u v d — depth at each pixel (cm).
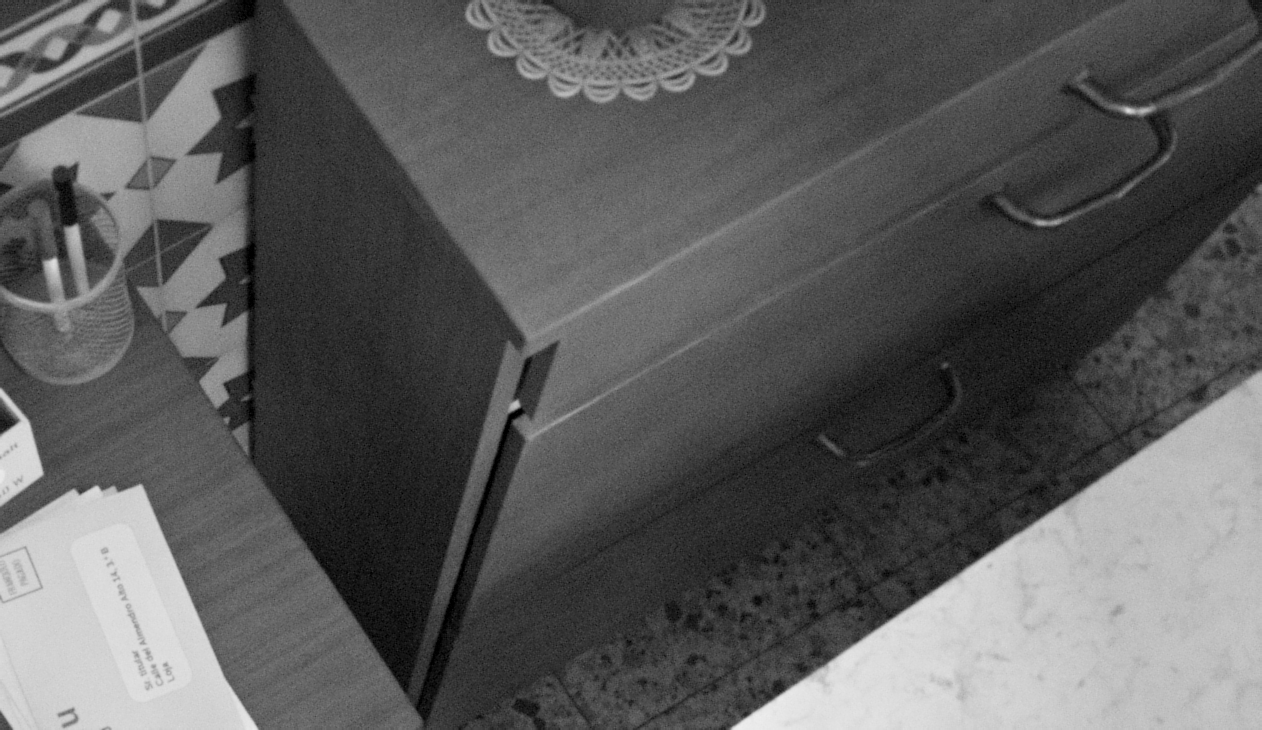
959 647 102.5
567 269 92.3
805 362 127.9
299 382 137.5
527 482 115.8
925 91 94.9
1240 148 144.3
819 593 189.3
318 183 110.0
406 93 95.0
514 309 91.7
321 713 105.0
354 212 107.0
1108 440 193.7
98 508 107.3
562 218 93.1
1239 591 103.3
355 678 105.6
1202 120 129.7
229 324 140.9
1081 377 195.7
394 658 157.2
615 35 95.9
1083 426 194.2
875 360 139.2
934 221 114.6
